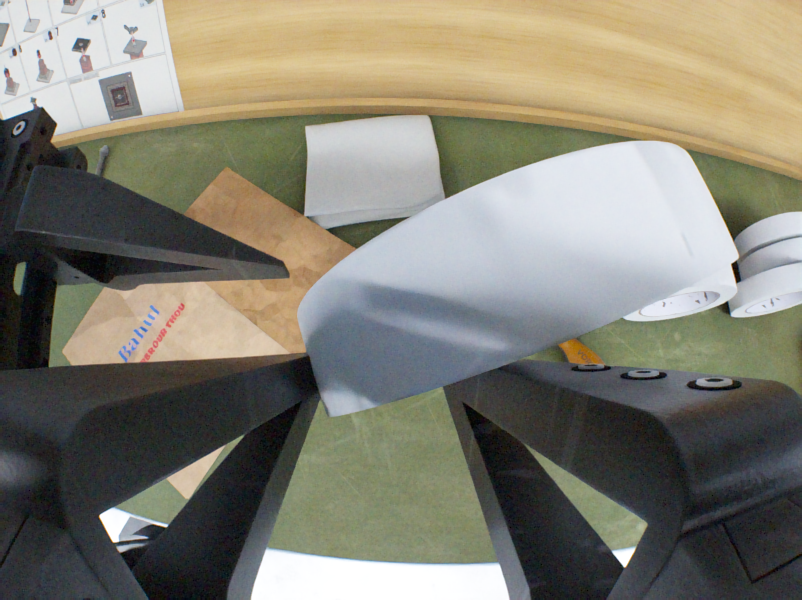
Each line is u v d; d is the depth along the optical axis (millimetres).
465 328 53
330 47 408
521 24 379
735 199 421
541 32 383
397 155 419
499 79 429
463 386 81
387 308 60
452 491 320
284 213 401
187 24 375
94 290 381
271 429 72
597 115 448
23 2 298
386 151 421
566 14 364
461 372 53
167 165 434
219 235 93
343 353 68
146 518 304
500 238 53
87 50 376
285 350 358
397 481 324
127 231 81
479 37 395
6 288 94
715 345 358
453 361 54
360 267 63
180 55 403
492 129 444
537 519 55
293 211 400
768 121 405
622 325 367
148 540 361
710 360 353
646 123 446
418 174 407
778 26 306
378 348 61
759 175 438
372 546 304
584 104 440
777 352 353
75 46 368
